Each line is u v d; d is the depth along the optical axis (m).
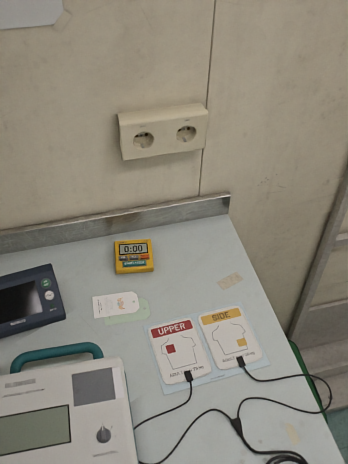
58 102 0.891
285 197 1.239
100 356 0.890
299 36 0.925
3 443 0.766
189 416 0.877
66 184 1.028
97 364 0.854
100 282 1.057
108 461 0.752
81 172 1.016
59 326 0.985
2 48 0.798
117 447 0.765
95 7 0.791
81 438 0.773
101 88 0.894
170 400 0.895
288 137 1.098
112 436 0.776
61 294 1.034
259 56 0.933
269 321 1.008
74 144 0.964
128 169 1.043
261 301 1.039
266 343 0.975
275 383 0.922
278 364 0.947
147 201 1.123
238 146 1.078
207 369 0.932
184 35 0.864
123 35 0.835
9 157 0.946
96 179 1.039
